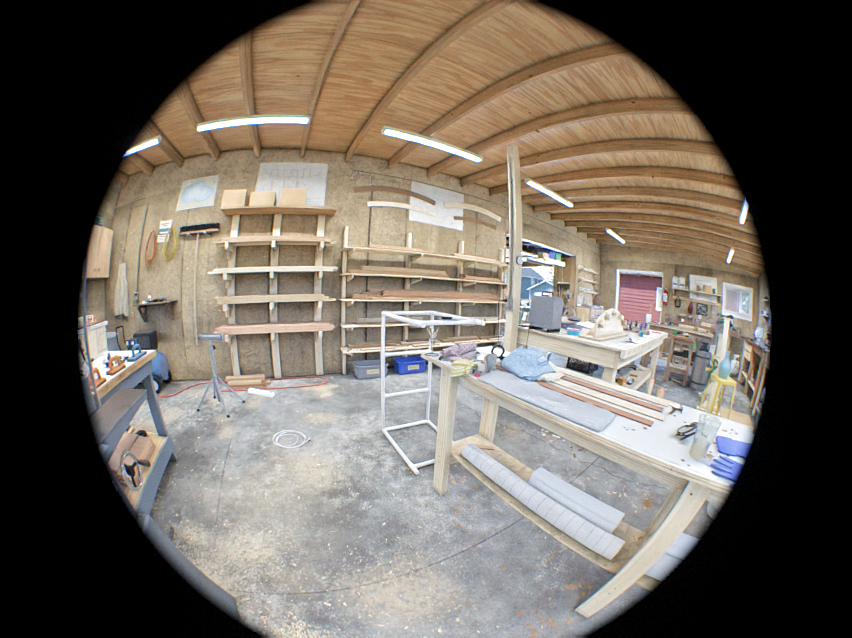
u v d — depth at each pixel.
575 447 1.652
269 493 1.078
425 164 3.236
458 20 0.600
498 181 3.582
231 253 2.371
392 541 0.918
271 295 2.466
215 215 2.187
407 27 0.694
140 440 0.695
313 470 1.376
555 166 2.567
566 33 0.460
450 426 1.203
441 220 3.651
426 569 0.759
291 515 0.965
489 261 3.824
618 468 1.282
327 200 2.852
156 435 0.905
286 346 2.912
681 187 1.553
